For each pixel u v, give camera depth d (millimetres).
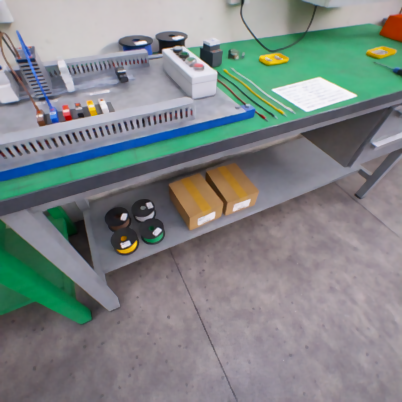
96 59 646
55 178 434
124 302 1093
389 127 922
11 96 537
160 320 1046
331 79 751
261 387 900
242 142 565
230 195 1146
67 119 457
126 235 1055
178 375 919
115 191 1344
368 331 1033
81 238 1311
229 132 544
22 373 913
